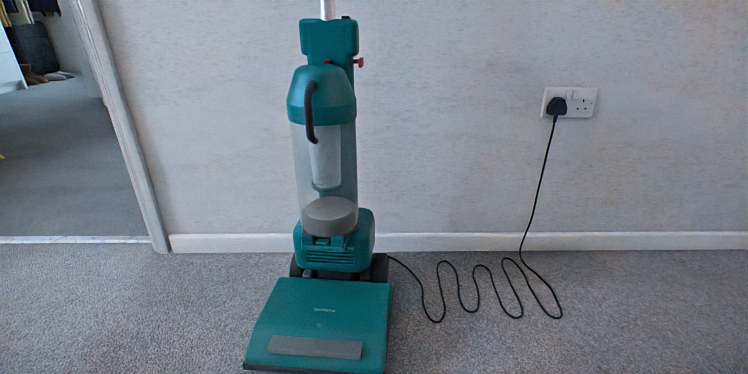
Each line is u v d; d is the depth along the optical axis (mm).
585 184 1077
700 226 1154
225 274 1029
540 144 1018
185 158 1003
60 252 1109
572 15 877
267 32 872
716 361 794
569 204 1104
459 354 801
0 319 870
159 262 1073
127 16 848
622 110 983
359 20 867
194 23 859
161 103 936
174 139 978
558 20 881
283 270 1049
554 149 1026
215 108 946
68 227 1235
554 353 807
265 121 965
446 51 904
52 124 2302
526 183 1069
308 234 763
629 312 921
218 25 863
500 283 1013
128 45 875
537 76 937
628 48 914
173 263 1070
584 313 916
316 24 719
